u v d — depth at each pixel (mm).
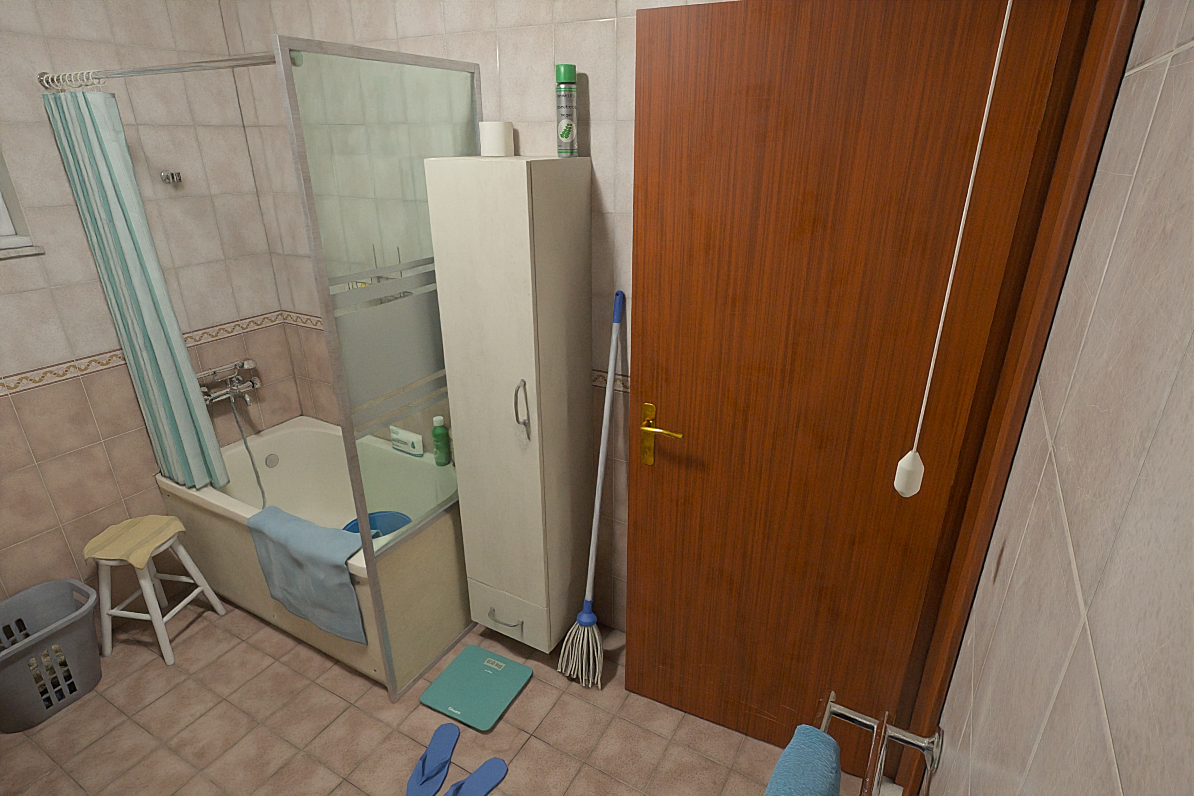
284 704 2146
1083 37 1139
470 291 1826
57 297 2117
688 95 1422
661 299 1624
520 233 1673
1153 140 357
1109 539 282
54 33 1983
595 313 2022
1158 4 419
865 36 1243
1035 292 1294
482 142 1890
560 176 1730
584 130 1828
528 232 1659
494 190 1667
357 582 2015
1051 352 537
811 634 1787
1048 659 339
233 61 1527
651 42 1416
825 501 1626
